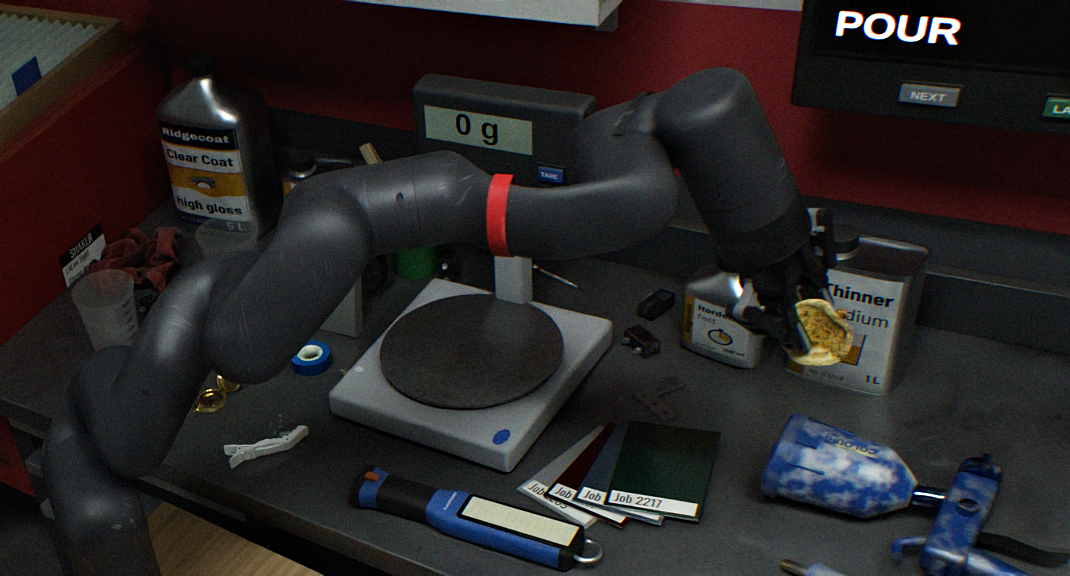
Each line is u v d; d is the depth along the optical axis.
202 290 1.343
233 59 2.190
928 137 1.583
